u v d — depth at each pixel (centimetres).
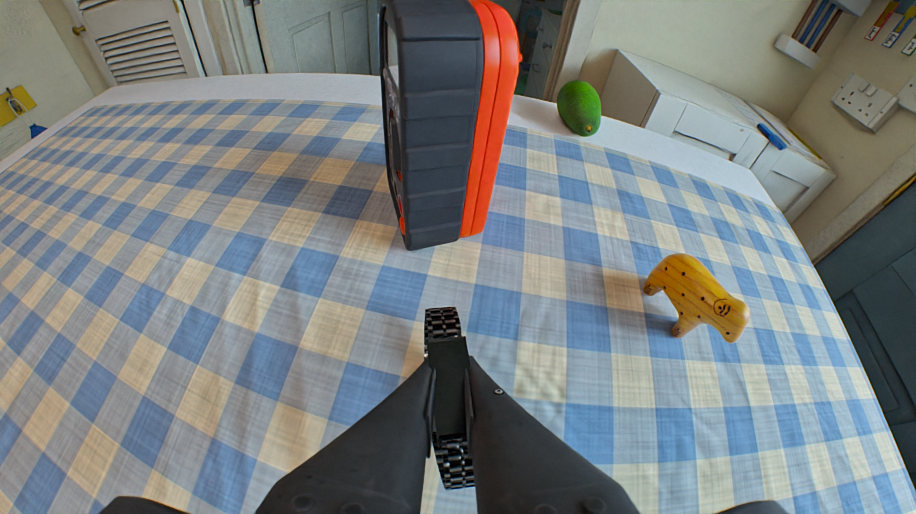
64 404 10.3
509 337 18.6
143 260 18.4
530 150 31.9
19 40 41.7
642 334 19.3
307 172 26.6
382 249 21.9
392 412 8.2
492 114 14.7
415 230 19.3
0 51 37.6
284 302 18.4
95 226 19.7
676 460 13.7
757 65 52.3
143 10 50.8
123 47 59.5
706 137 46.9
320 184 25.7
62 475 8.0
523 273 21.8
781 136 47.3
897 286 29.7
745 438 14.2
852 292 39.8
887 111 30.3
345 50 125.3
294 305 18.4
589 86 33.0
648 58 60.4
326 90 38.3
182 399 13.1
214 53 66.8
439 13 10.9
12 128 47.4
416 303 19.5
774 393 16.1
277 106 34.7
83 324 13.9
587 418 15.6
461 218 20.1
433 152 15.0
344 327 17.9
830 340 19.3
